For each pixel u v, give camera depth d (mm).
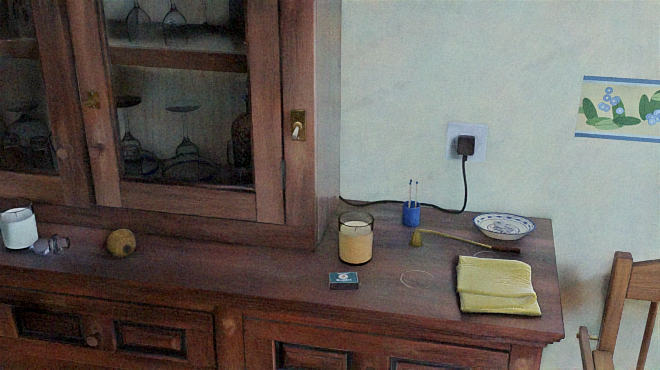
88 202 1504
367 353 1368
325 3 1347
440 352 1333
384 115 1594
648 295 1460
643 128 1492
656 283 1446
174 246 1491
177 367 1479
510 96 1520
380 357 1365
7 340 1544
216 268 1417
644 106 1473
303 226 1448
